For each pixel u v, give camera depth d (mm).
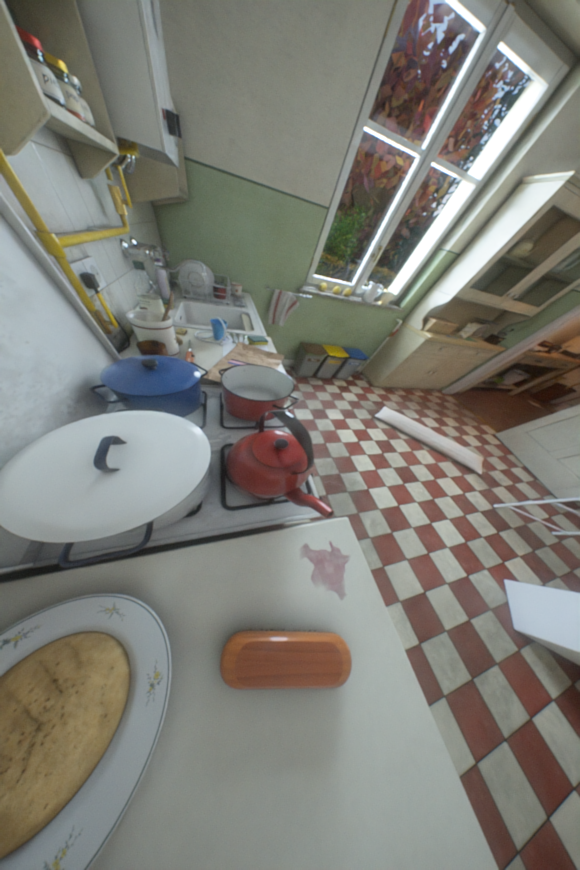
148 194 809
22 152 366
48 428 330
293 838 186
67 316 390
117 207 631
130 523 223
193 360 701
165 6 697
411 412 2247
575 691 858
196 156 985
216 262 1388
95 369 458
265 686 223
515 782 665
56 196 440
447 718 733
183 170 1002
